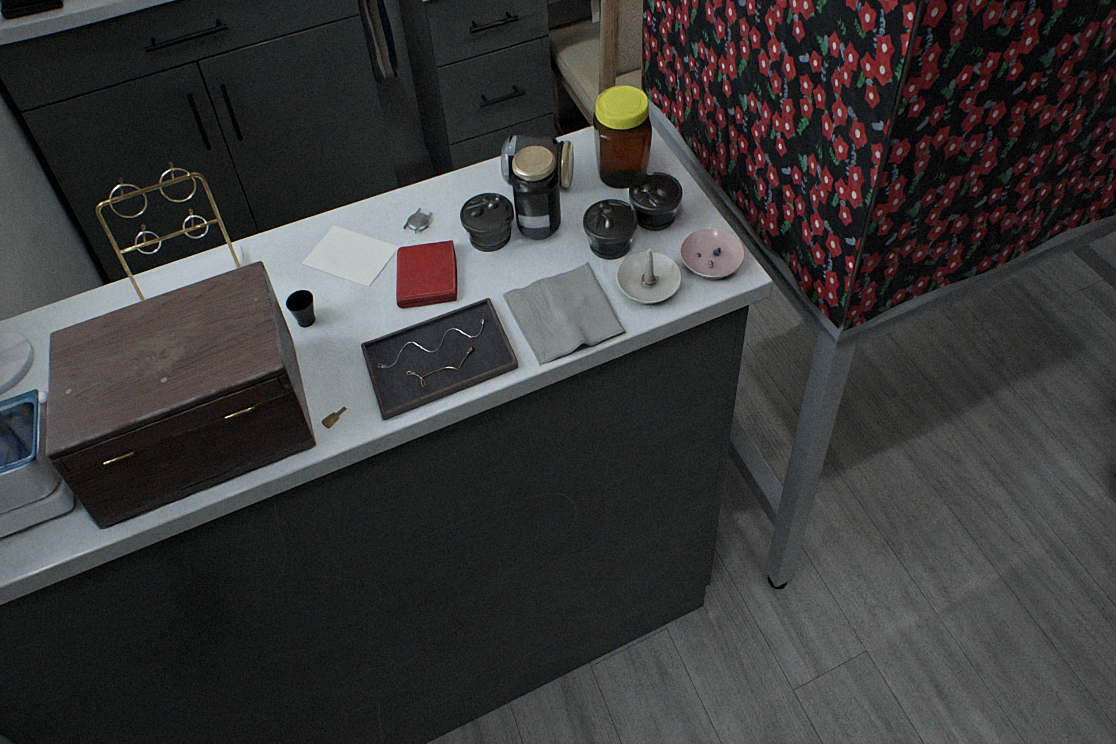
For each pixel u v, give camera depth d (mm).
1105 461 2054
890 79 1023
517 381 1124
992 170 1199
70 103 1947
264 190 2298
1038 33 1056
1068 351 2279
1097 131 1260
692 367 1288
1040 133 1185
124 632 1119
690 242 1265
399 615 1375
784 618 1845
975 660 1765
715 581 1907
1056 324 2342
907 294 1315
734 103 1395
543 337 1166
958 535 1950
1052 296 2409
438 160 2706
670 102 1637
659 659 1801
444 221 1339
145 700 1232
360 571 1256
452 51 2255
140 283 1260
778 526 1757
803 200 1288
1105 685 1716
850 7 1052
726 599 1879
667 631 1839
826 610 1852
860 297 1253
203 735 1354
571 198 1361
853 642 1804
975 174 1191
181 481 1010
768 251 1441
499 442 1203
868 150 1101
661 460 1419
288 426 1027
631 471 1401
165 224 2237
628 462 1380
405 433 1093
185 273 1269
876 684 1745
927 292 1335
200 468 1010
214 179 2218
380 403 1095
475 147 2470
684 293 1212
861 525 1979
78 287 2046
